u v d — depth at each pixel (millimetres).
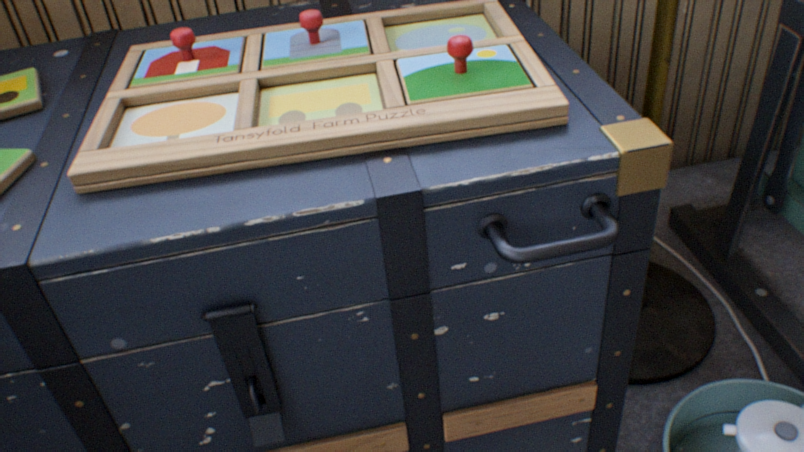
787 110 1184
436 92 503
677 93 1122
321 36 612
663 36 690
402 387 544
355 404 549
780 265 996
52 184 485
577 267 504
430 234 460
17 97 589
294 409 539
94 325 453
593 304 531
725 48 1087
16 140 549
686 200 1140
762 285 919
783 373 844
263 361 492
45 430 503
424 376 541
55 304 437
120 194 468
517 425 595
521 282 502
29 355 456
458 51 508
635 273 517
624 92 1102
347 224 443
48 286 428
